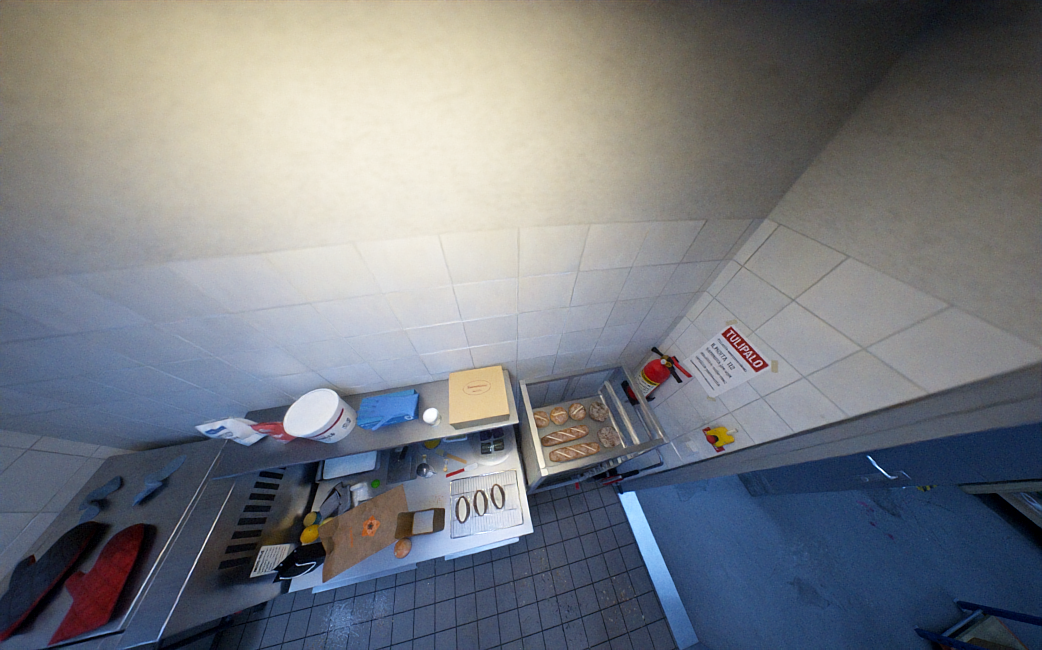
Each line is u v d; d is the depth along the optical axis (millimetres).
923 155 395
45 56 230
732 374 836
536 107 368
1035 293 322
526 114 373
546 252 605
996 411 359
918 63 381
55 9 212
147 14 227
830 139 503
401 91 321
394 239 492
